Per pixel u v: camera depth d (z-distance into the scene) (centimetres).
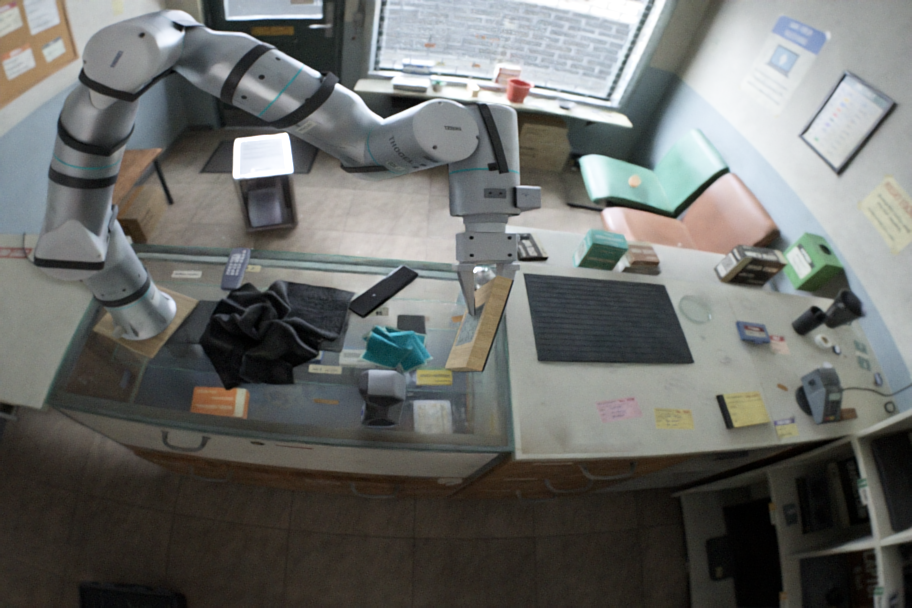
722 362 107.7
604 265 131.3
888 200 114.1
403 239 250.9
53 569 111.8
